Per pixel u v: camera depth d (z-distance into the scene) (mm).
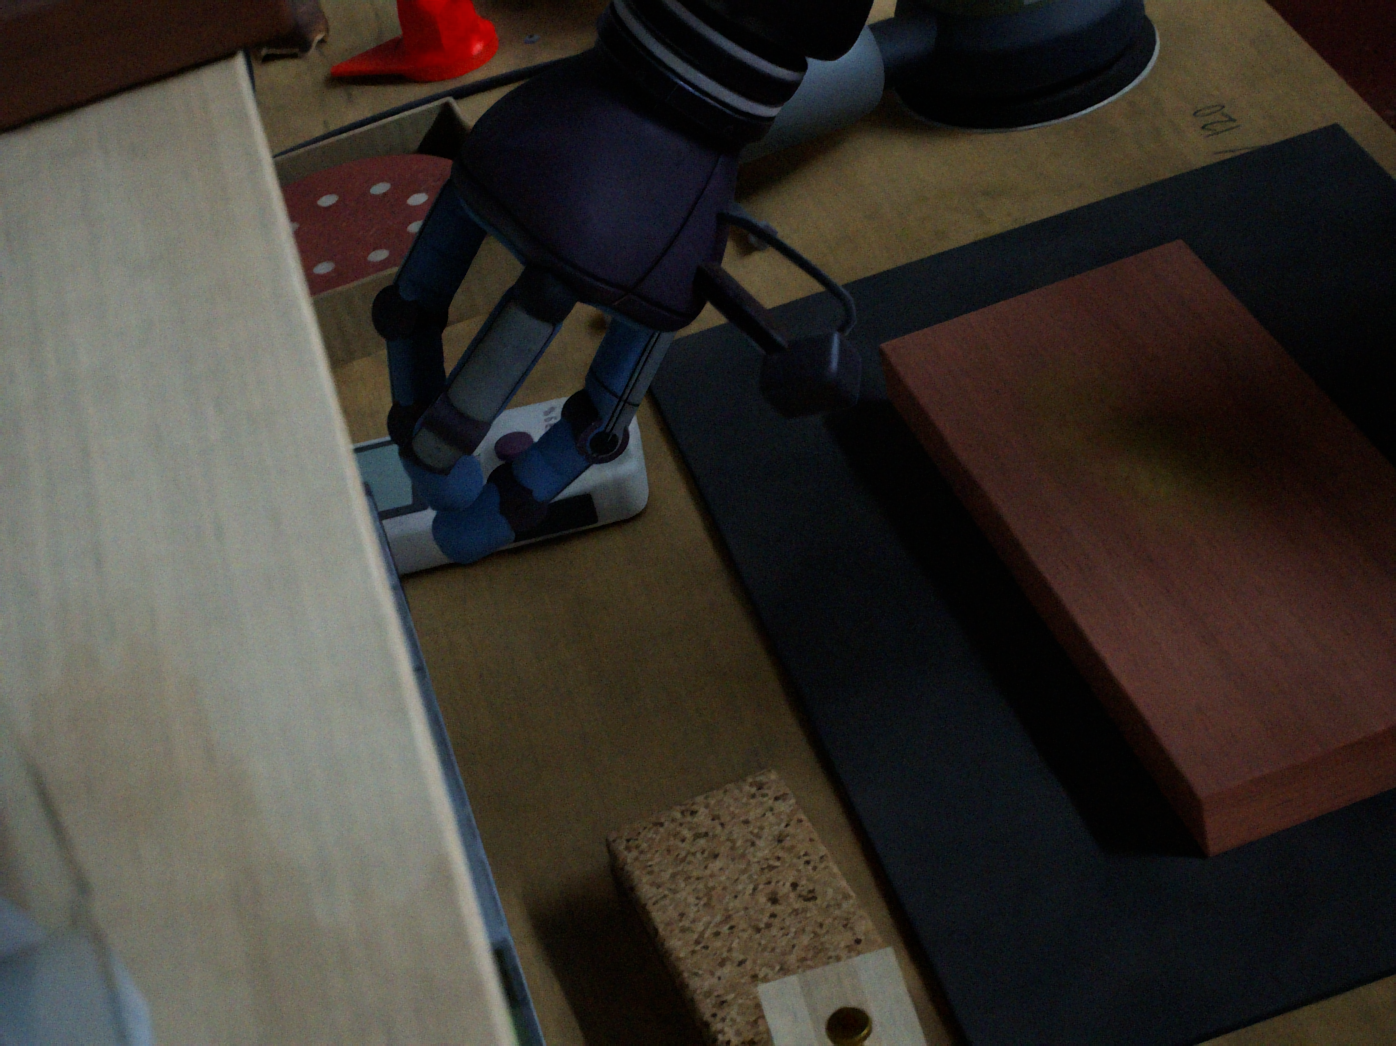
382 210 1367
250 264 444
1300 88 1330
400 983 314
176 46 497
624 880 973
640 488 1166
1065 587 1037
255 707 357
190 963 324
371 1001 313
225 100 489
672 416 1221
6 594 388
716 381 1235
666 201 875
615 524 1177
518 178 872
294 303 432
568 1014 966
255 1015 315
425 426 900
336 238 1355
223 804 344
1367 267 1200
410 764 343
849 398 869
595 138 869
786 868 956
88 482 405
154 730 358
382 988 314
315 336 425
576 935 995
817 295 1271
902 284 1264
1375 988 902
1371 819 954
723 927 941
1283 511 1045
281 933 324
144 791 349
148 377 424
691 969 929
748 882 954
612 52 871
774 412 1208
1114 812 981
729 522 1155
